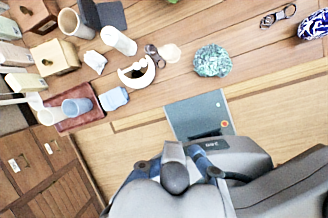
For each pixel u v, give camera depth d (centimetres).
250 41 36.6
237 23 36.2
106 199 157.7
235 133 91.3
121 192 7.6
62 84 48.2
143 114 125.0
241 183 21.8
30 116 140.3
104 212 9.5
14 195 86.1
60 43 39.1
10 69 109.6
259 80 103.9
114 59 43.3
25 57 44.7
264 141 114.5
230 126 90.6
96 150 142.8
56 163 115.0
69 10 35.0
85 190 134.0
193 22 37.5
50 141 115.4
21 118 133.2
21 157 94.6
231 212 7.1
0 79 126.5
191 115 92.7
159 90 43.5
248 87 106.3
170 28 38.7
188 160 23.9
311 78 98.5
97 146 141.4
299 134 109.1
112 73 44.5
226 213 6.6
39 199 98.2
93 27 35.6
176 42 39.4
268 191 16.9
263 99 106.7
